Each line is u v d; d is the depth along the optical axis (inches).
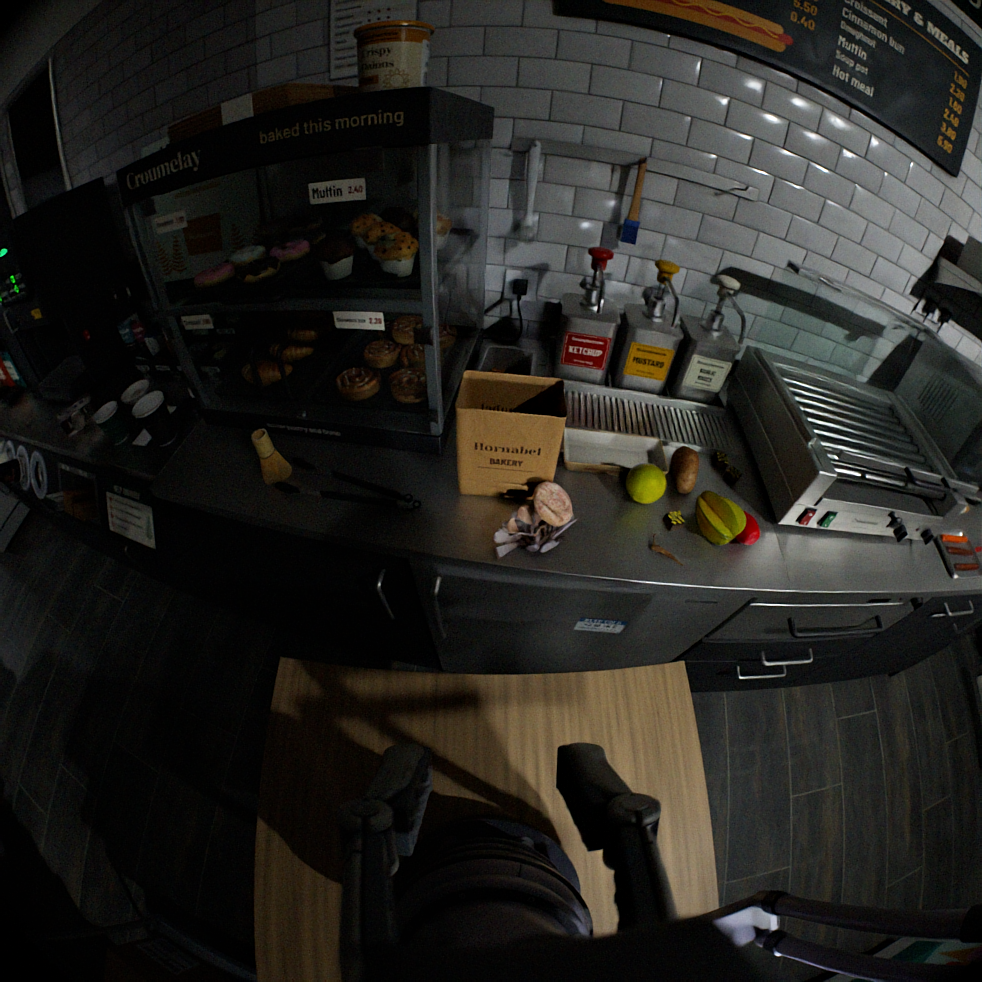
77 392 31.30
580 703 18.47
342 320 21.89
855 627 29.42
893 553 25.42
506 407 26.40
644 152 26.57
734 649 33.67
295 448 29.16
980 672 42.55
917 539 26.57
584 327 31.74
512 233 34.16
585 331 32.00
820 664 38.48
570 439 31.26
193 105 22.02
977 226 18.54
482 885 7.04
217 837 29.56
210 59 18.43
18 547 49.40
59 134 17.58
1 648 32.87
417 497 26.88
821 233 27.45
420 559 24.73
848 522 25.24
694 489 29.14
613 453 30.92
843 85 15.67
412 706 17.78
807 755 42.17
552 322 40.93
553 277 37.07
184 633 49.49
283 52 19.81
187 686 43.79
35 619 40.79
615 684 19.22
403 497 26.06
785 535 26.49
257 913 8.49
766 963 18.51
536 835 12.53
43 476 28.14
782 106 19.91
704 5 14.61
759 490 29.57
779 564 24.68
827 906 3.99
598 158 27.55
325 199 16.36
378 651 46.92
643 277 35.54
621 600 26.98
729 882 30.16
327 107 12.66
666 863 12.33
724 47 17.32
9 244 15.11
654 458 30.73
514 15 18.47
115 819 24.66
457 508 26.51
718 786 40.93
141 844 23.90
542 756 16.49
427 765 3.51
